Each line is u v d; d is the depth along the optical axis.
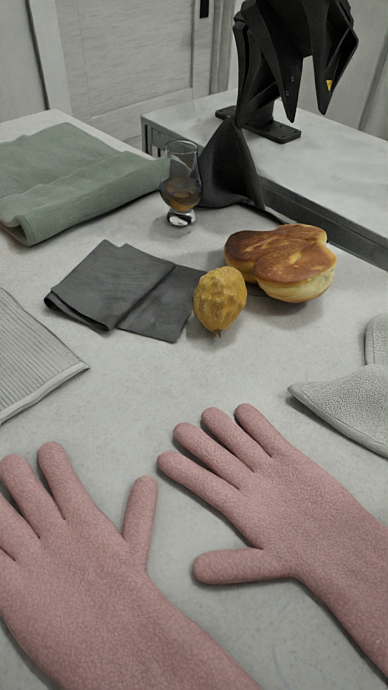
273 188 0.802
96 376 0.476
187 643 0.302
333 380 0.455
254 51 0.573
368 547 0.350
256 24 0.459
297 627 0.323
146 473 0.401
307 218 0.779
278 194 0.803
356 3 1.365
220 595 0.335
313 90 1.594
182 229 0.677
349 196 0.766
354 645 0.317
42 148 0.833
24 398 0.442
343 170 0.833
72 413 0.442
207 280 0.493
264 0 0.469
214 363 0.494
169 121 0.968
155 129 0.981
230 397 0.462
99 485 0.392
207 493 0.378
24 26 1.092
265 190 0.821
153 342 0.513
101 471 0.401
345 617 0.319
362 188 0.787
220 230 0.679
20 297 0.558
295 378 0.483
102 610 0.317
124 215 0.699
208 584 0.340
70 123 0.908
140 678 0.289
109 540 0.351
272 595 0.336
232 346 0.513
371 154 0.886
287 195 0.786
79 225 0.675
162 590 0.336
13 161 0.800
